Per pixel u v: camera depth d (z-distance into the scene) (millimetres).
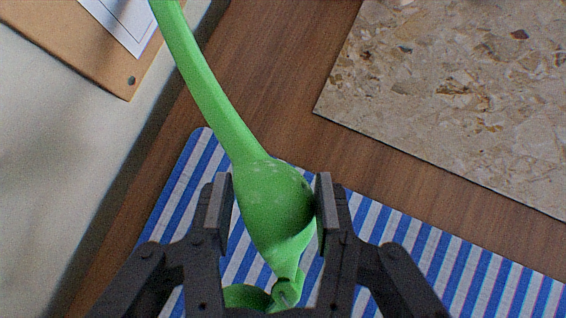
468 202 267
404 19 295
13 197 192
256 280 259
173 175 277
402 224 262
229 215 159
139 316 122
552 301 247
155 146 285
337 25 299
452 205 267
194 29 308
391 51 290
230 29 302
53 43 163
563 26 288
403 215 264
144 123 296
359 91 284
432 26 293
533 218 262
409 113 279
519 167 268
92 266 269
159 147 285
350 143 279
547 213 260
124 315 104
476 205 266
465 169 269
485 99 279
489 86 281
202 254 122
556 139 270
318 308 101
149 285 116
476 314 248
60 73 187
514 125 274
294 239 155
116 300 107
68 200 241
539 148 270
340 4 303
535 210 263
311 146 280
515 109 276
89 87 214
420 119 278
